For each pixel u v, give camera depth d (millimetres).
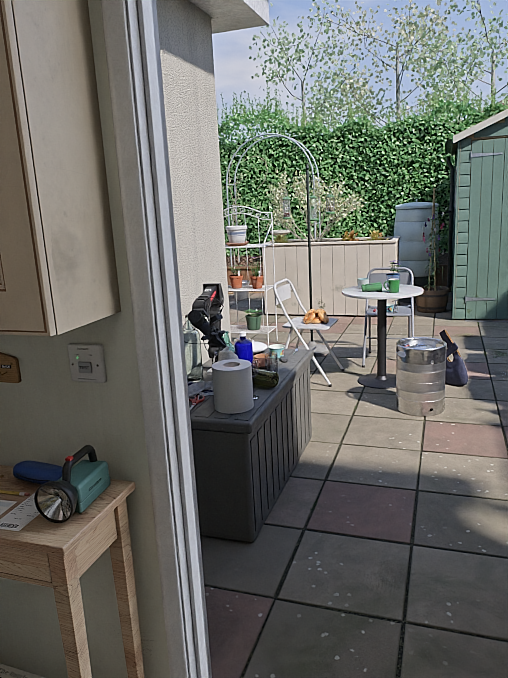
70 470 1185
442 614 1942
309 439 3343
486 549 2281
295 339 5847
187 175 2934
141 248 1170
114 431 1321
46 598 1530
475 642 1816
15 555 1148
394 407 3845
